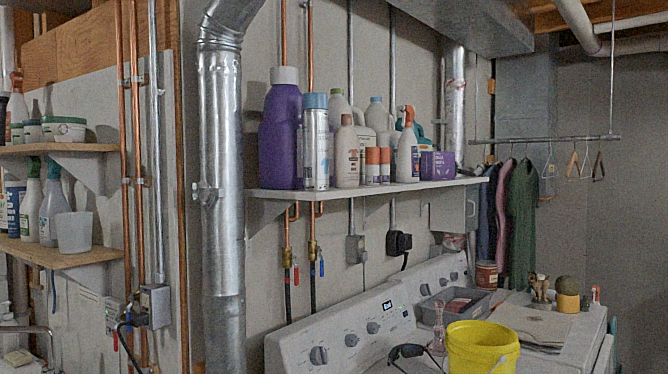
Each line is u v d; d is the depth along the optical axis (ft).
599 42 8.180
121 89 3.690
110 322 4.001
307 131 3.382
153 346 3.723
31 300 5.671
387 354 4.603
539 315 5.424
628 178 8.880
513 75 9.044
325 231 4.931
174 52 3.379
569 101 9.469
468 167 8.497
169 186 3.444
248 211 3.966
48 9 5.000
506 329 3.605
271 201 3.773
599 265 9.275
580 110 9.348
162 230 3.494
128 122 3.794
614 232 9.077
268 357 3.715
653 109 8.570
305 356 3.782
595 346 5.035
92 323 4.457
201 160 3.315
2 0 4.718
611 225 9.104
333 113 4.257
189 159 3.488
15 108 4.634
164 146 3.460
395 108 5.964
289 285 4.296
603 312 5.812
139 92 3.654
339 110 4.243
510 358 3.293
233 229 3.334
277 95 3.583
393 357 4.388
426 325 5.390
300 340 3.788
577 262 9.531
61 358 5.024
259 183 3.738
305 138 3.400
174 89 3.405
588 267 9.405
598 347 5.299
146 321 3.384
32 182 4.411
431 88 7.052
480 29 6.049
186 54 3.439
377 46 5.701
